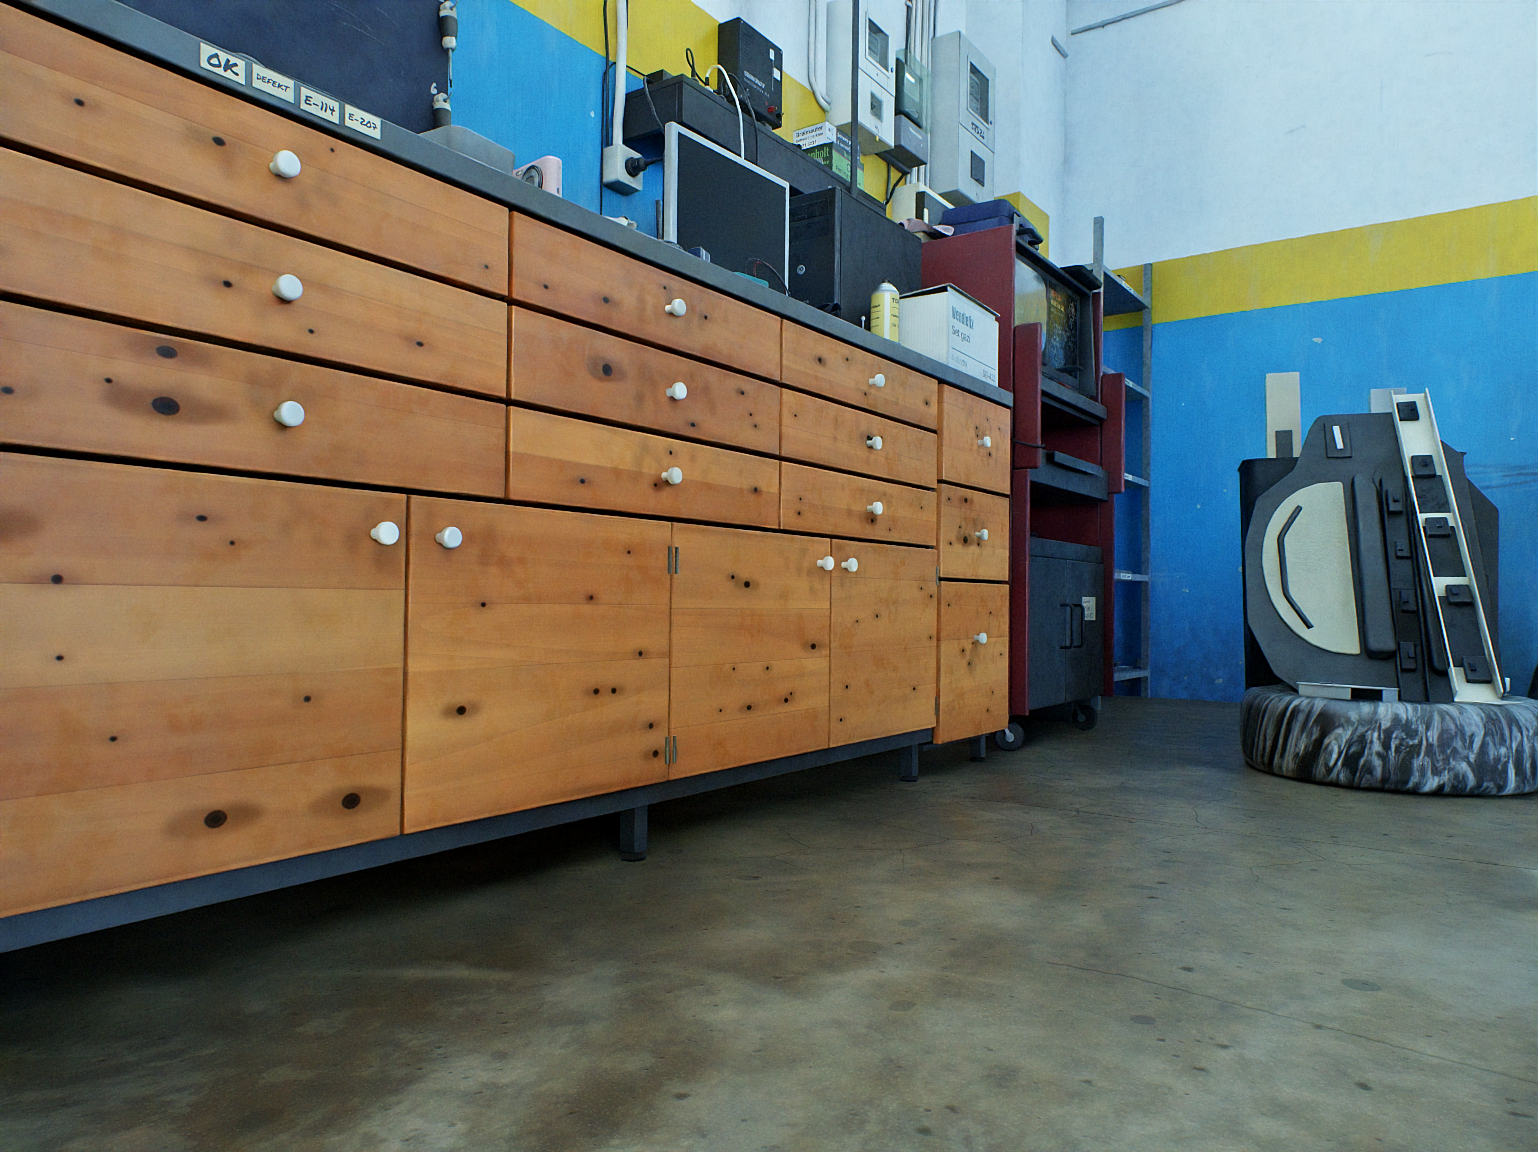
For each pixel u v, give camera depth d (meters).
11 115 0.896
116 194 0.961
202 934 1.243
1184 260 4.548
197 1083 0.866
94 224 0.946
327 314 1.128
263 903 1.368
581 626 1.432
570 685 1.415
